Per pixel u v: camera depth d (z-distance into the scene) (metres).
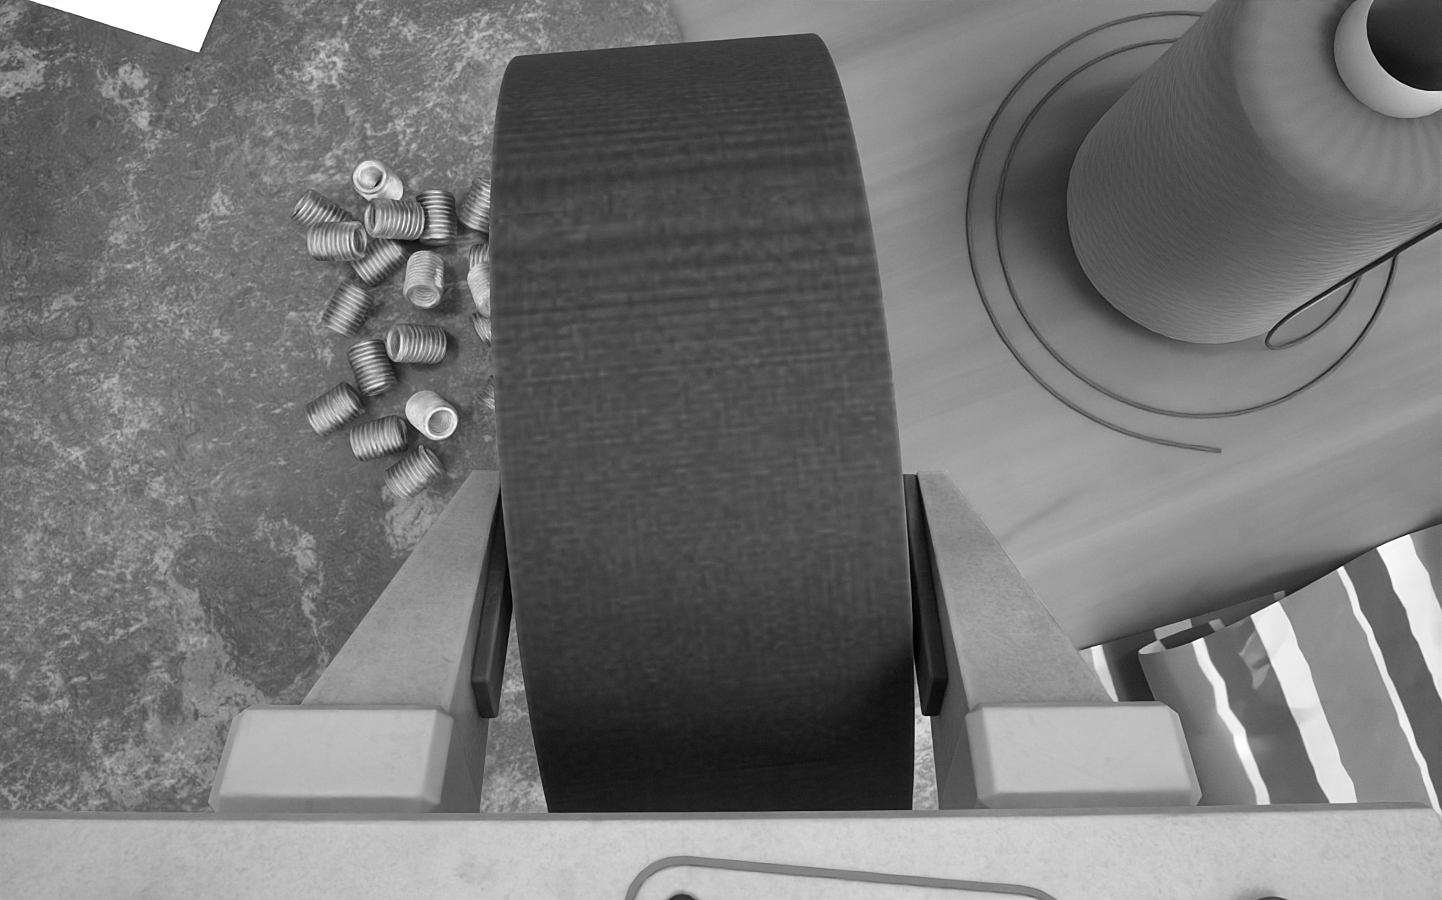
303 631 0.374
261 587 0.375
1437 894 0.097
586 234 0.142
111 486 0.379
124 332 0.382
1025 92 0.382
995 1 0.385
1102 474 0.374
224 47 0.387
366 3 0.387
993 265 0.379
